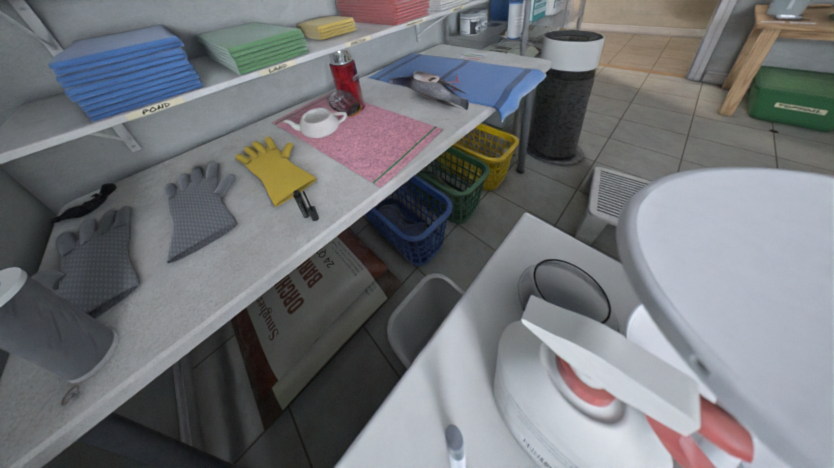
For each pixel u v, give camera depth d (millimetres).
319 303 929
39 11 654
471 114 906
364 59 1354
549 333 184
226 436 798
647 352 159
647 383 148
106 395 377
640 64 2629
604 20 3590
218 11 893
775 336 115
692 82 2220
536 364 210
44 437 347
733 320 122
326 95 1183
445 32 1680
